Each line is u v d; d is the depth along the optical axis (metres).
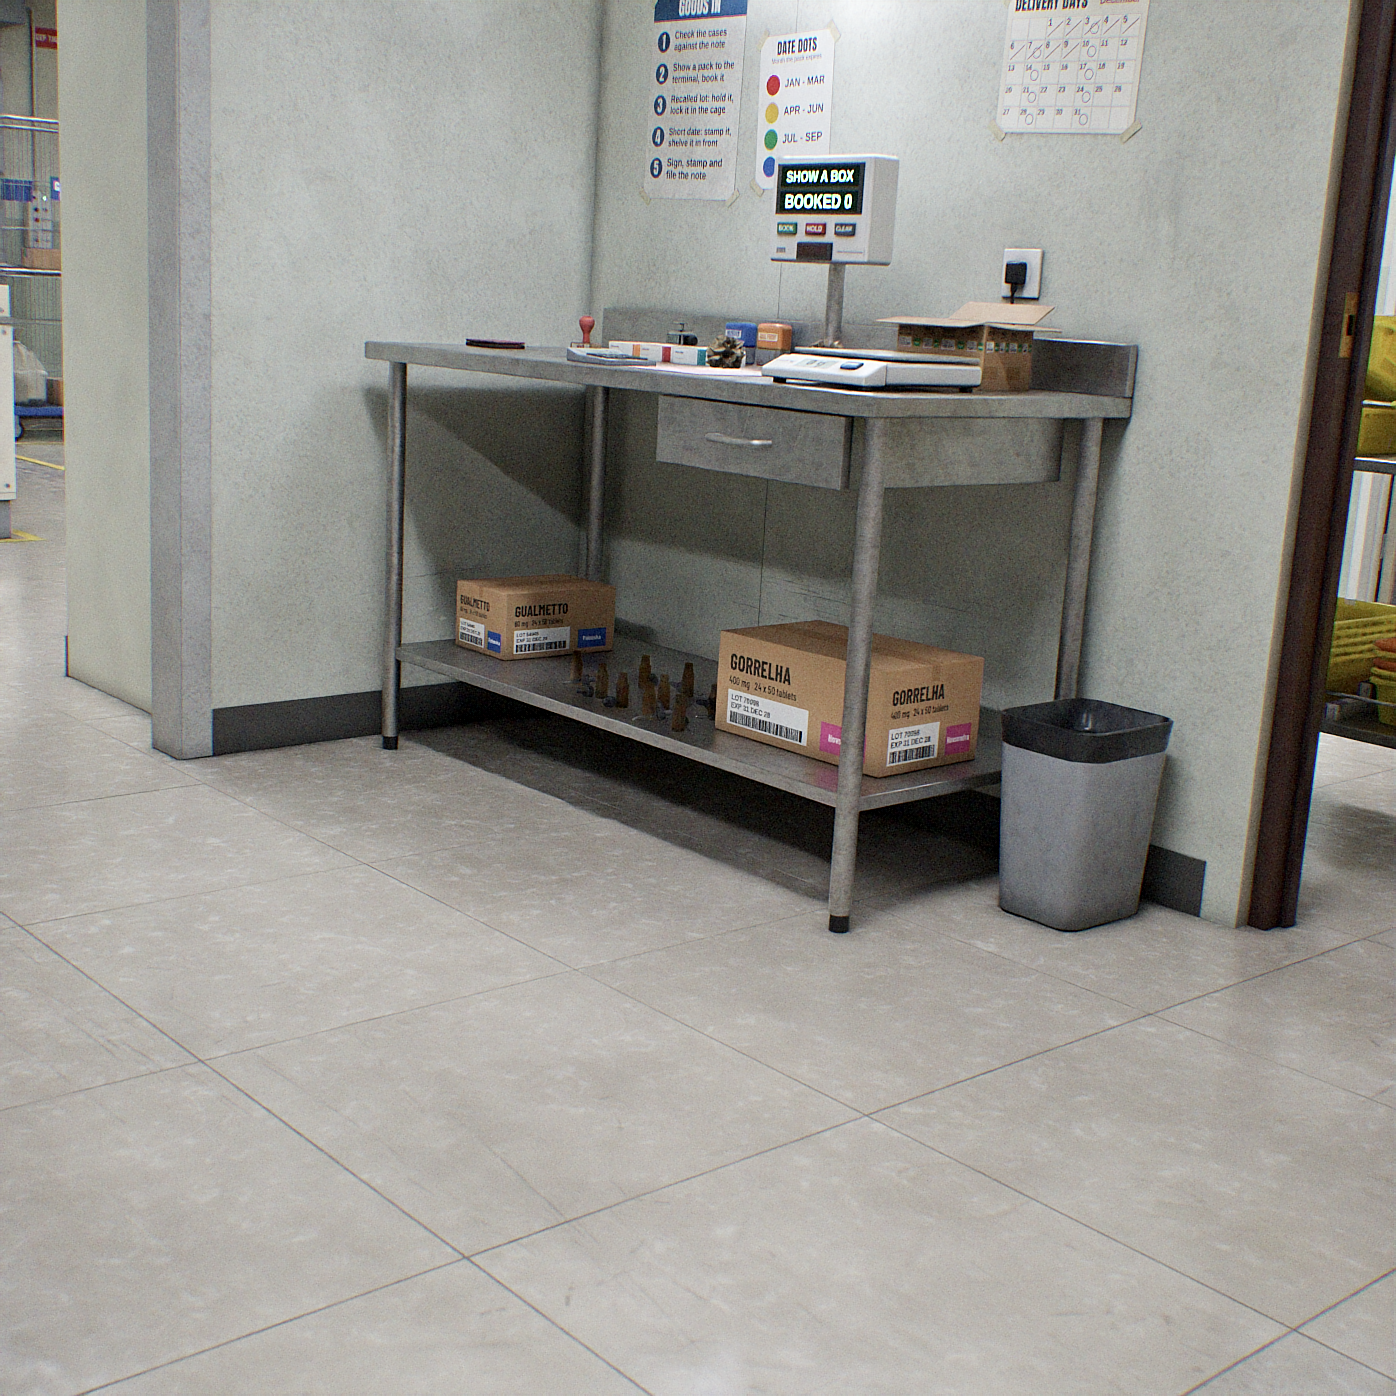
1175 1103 2.389
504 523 4.196
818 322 3.687
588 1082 2.351
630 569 4.216
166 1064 2.333
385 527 3.991
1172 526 3.108
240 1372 1.690
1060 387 3.227
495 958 2.765
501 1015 2.551
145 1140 2.128
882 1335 1.811
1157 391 3.104
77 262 4.206
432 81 3.852
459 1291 1.847
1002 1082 2.423
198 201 3.564
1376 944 3.056
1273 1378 1.775
